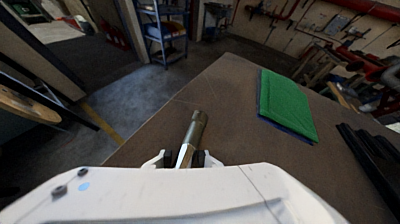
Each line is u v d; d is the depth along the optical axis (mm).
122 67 1446
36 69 648
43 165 596
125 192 54
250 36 3639
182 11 1212
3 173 525
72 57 1446
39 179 548
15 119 438
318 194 129
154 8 959
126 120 933
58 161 629
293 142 181
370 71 994
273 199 58
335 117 256
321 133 207
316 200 51
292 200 56
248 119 201
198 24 2228
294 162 156
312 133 182
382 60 1157
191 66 1706
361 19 2031
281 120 192
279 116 198
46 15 2400
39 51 688
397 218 116
